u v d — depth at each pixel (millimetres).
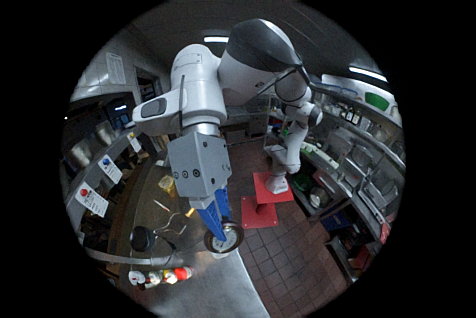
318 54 645
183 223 429
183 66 80
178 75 85
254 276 566
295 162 472
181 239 355
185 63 79
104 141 178
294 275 460
